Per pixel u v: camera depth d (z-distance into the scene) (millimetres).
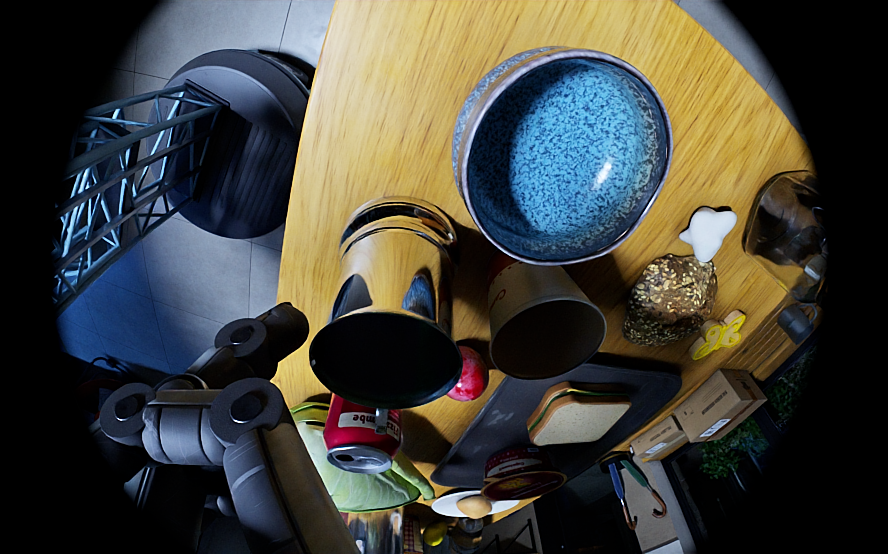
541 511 2552
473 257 276
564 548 2228
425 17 175
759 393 1186
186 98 651
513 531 2718
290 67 927
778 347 1251
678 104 204
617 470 1885
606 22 175
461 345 324
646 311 285
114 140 417
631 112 175
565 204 226
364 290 168
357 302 162
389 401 196
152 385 1967
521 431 449
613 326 333
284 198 907
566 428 389
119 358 1799
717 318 339
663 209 254
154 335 1655
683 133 216
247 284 1453
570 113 195
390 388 203
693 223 242
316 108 203
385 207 233
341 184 235
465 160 154
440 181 237
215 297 1494
